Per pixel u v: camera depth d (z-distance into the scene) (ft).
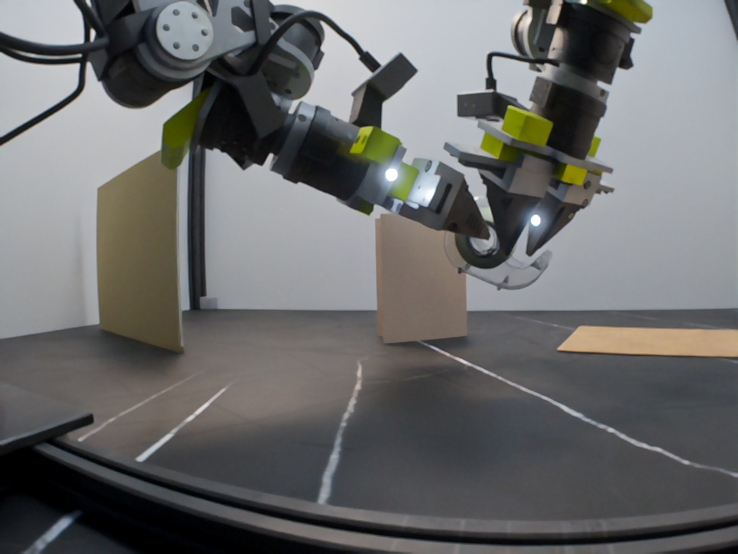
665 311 2.199
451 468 0.599
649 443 0.582
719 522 0.254
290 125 1.021
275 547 0.338
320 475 0.593
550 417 0.768
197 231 3.130
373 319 2.393
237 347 1.619
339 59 2.821
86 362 1.295
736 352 1.040
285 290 3.041
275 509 0.382
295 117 1.000
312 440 0.727
